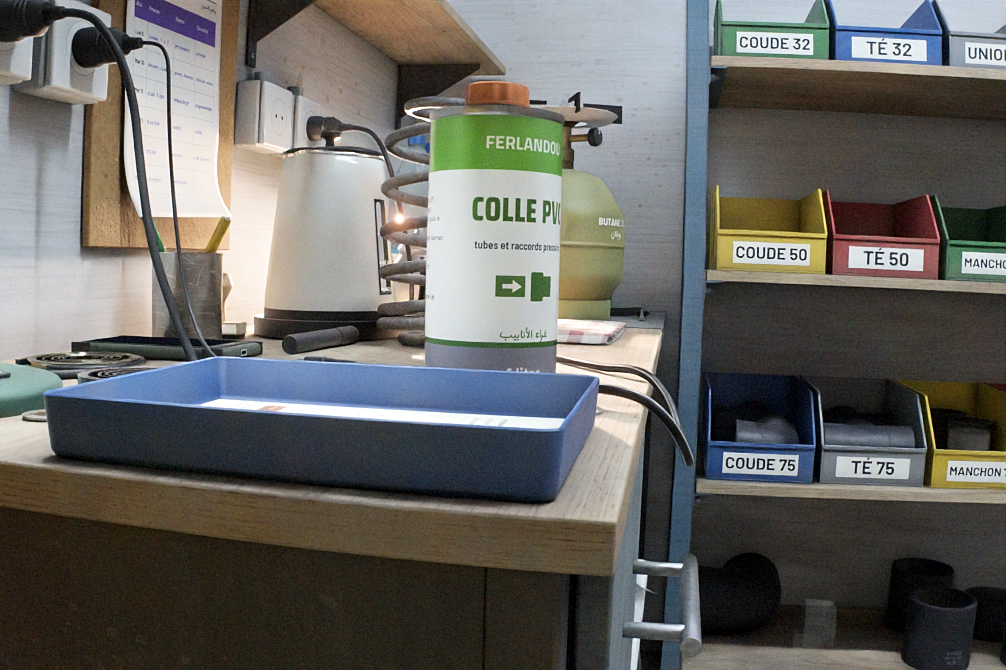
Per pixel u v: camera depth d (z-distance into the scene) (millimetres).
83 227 832
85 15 623
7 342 736
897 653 1612
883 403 1791
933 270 1448
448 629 349
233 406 507
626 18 1859
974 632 1663
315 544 343
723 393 1844
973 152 1755
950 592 1605
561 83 1894
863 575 1861
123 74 621
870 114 1787
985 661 1554
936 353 1801
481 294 547
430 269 569
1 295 725
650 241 1888
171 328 875
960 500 1437
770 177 1835
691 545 1922
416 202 1020
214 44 1043
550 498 345
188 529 353
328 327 985
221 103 1076
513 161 541
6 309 733
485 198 542
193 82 1000
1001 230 1635
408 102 952
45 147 771
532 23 1894
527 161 545
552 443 339
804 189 1824
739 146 1841
